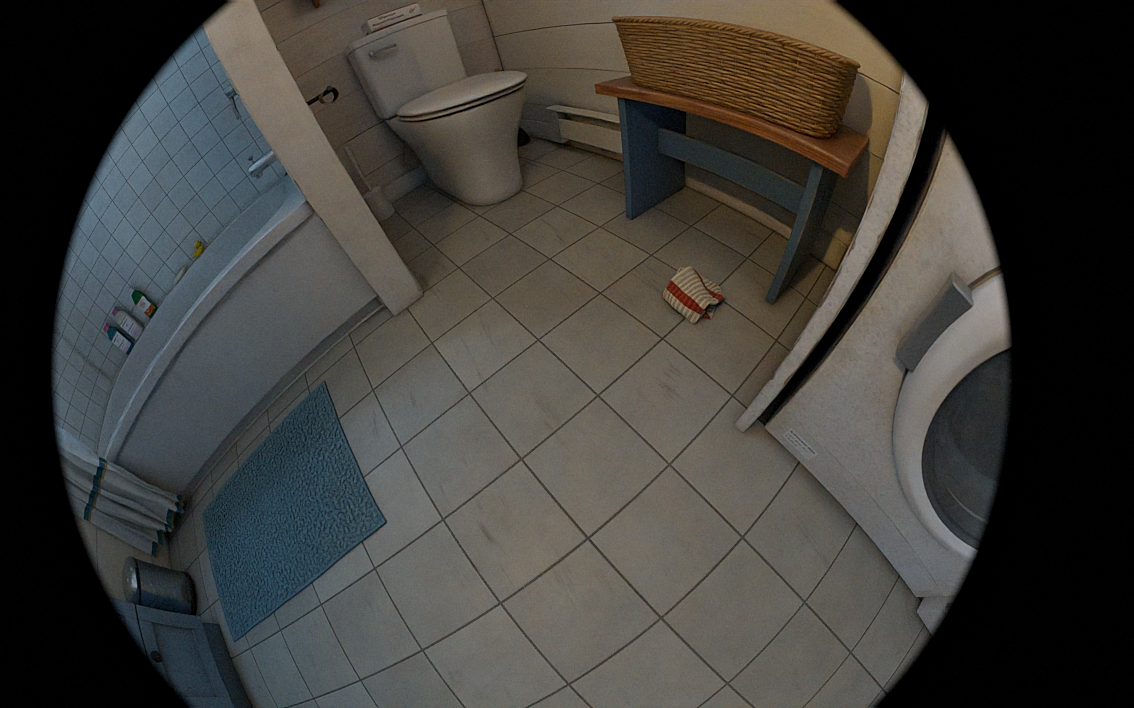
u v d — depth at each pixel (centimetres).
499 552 56.9
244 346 72.2
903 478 23.2
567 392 70.9
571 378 72.3
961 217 8.5
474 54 109.2
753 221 86.1
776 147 63.0
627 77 63.3
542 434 67.3
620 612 46.9
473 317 87.8
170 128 48.2
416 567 57.9
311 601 56.1
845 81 22.9
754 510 49.7
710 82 42.4
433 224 118.9
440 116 78.6
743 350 66.1
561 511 58.7
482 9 91.4
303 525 66.2
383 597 55.3
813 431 42.5
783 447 53.7
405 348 87.9
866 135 36.9
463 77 102.4
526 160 132.7
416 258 109.1
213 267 95.0
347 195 63.8
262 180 93.9
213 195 81.5
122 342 71.9
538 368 75.4
